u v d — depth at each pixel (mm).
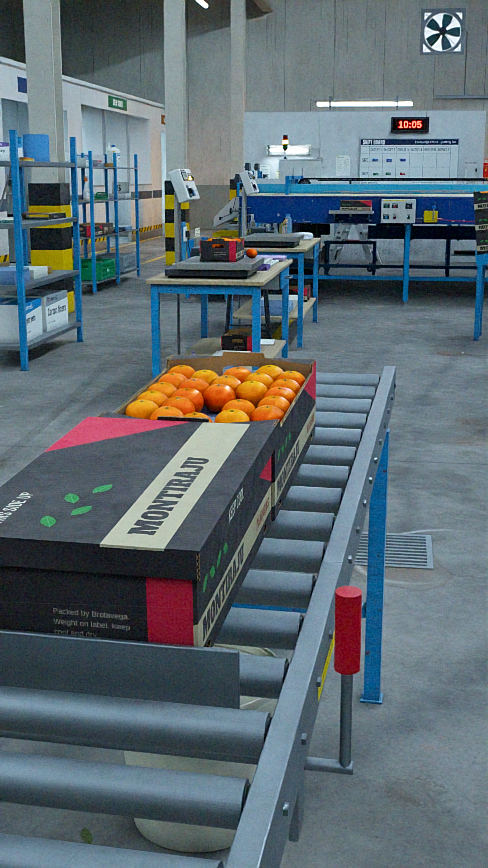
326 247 13435
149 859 939
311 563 1620
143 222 21591
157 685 1248
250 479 1478
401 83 24356
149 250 18342
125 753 2068
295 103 24791
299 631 1386
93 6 24921
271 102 24863
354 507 1746
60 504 1337
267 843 950
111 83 25280
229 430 1647
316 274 9302
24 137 7725
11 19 25259
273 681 1266
